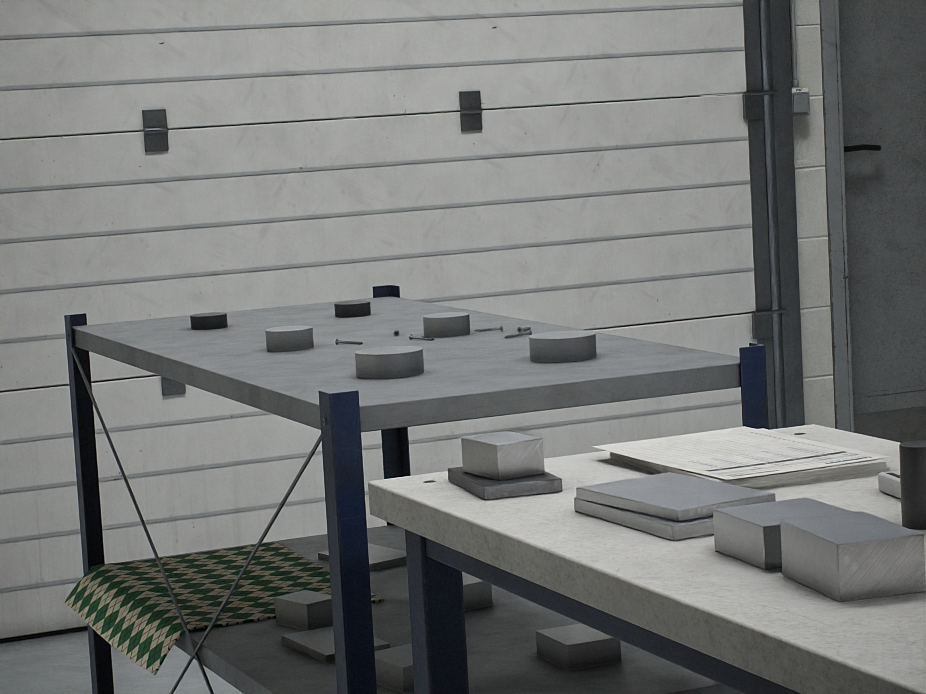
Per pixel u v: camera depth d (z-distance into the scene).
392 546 4.024
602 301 6.273
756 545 2.103
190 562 3.967
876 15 6.833
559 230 6.205
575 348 3.098
